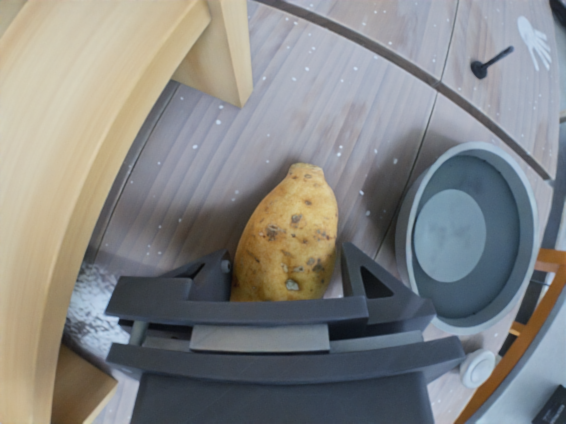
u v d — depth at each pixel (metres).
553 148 0.184
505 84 0.183
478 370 0.146
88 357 0.151
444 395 0.165
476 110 0.181
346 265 0.114
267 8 0.171
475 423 0.221
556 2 1.218
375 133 0.171
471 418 0.232
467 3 0.186
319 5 0.174
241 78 0.133
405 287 0.097
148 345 0.071
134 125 0.073
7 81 0.060
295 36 0.171
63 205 0.060
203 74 0.136
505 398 0.224
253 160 0.165
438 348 0.055
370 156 0.170
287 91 0.169
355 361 0.057
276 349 0.064
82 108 0.061
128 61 0.063
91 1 0.063
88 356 0.151
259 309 0.072
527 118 0.183
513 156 0.179
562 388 0.221
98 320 0.152
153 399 0.054
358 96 0.171
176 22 0.065
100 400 0.124
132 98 0.065
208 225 0.161
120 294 0.079
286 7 0.180
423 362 0.053
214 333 0.069
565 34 1.186
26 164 0.059
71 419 0.095
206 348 0.065
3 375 0.054
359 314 0.067
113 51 0.063
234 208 0.163
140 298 0.077
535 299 1.025
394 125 0.172
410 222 0.124
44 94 0.061
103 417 0.147
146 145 0.161
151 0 0.064
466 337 0.168
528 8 0.197
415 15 0.179
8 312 0.056
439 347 0.055
